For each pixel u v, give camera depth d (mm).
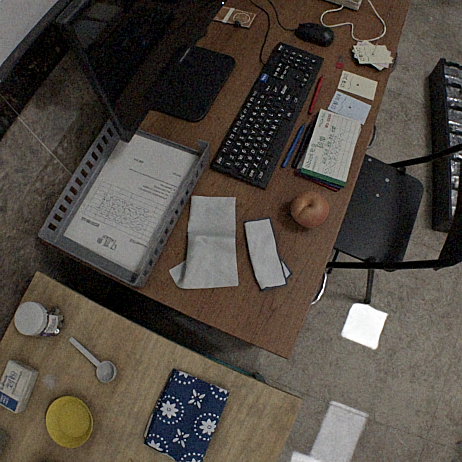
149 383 649
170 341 675
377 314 1442
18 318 603
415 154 1679
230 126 858
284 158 828
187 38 784
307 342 1413
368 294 1326
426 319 1430
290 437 1295
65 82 661
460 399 1318
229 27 969
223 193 802
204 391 626
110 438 615
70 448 607
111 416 628
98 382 648
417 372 1362
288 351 695
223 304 726
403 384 1348
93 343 672
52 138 696
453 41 1941
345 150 810
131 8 550
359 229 1082
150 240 763
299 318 715
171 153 829
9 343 670
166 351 668
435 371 1360
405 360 1379
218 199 795
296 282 738
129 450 608
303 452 1275
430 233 1550
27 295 702
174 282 741
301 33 933
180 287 728
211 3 813
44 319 609
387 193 1119
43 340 673
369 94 888
